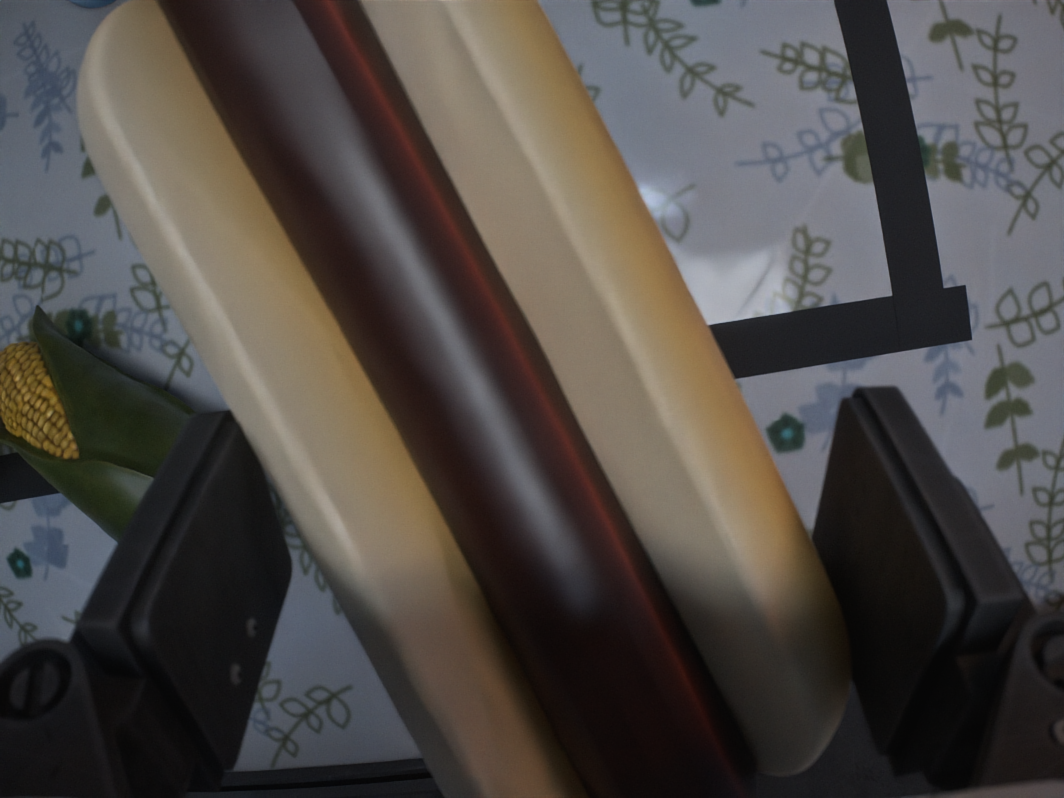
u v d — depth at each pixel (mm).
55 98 308
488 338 95
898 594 83
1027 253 299
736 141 299
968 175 296
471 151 90
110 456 271
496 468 95
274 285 94
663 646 96
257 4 81
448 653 98
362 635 100
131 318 321
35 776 58
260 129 87
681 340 94
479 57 83
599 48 296
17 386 276
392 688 100
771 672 92
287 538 332
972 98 291
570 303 94
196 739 83
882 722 86
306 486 95
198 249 89
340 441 98
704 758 94
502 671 101
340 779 335
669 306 94
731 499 92
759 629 91
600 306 91
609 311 90
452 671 97
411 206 91
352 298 94
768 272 306
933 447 88
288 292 95
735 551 91
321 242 92
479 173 91
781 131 298
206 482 90
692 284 308
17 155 313
